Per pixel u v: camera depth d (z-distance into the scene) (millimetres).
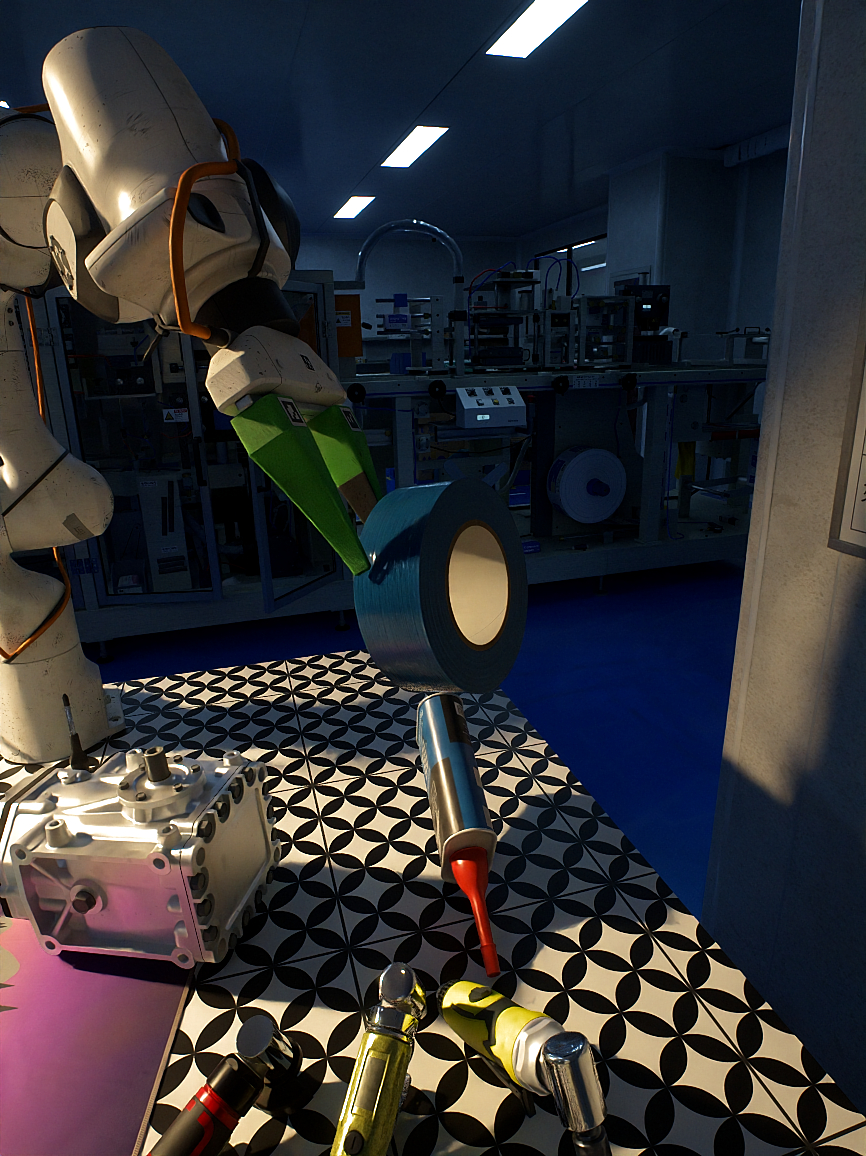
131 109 389
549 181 6864
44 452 863
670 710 2764
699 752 2471
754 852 1430
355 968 610
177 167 394
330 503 397
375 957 621
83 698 964
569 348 3615
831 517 1132
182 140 399
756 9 3332
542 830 781
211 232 369
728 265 6208
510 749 943
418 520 408
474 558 491
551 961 611
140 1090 505
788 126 5109
